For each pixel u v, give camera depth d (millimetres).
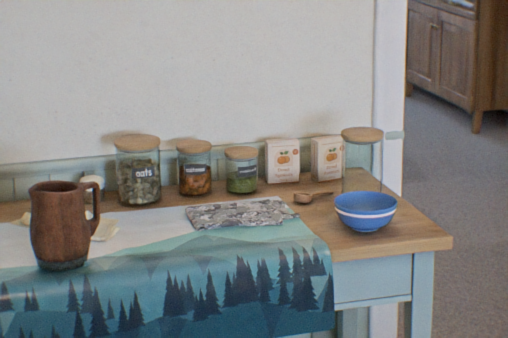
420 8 7209
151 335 2282
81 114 2752
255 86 2858
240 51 2819
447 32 6844
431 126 6875
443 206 5385
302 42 2858
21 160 2745
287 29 2836
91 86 2738
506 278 4501
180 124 2832
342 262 2438
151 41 2747
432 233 2474
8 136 2718
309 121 2929
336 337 3142
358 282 2465
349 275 2453
